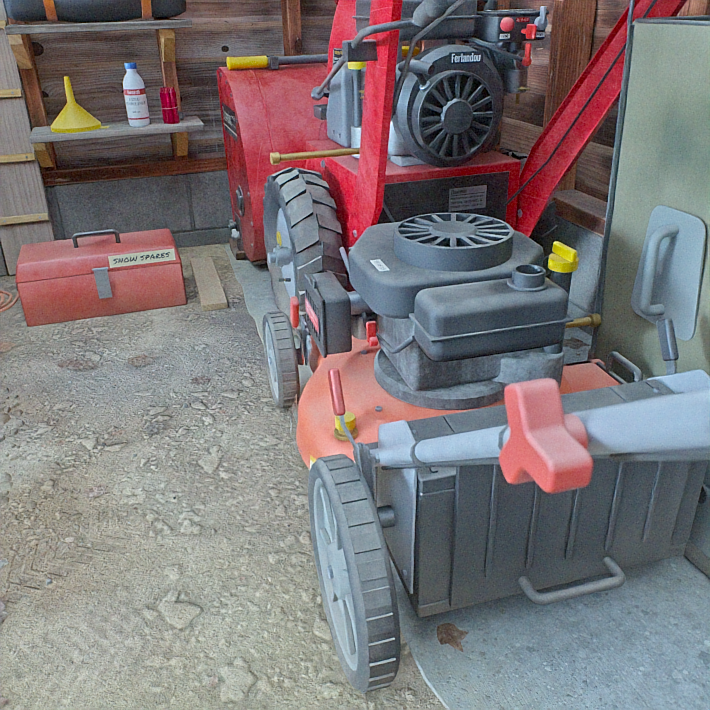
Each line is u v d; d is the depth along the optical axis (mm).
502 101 1463
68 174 2211
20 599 1015
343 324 1159
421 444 676
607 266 1238
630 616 962
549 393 329
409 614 974
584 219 1686
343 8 1788
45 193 2178
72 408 1490
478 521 815
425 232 1083
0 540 1128
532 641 928
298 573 1050
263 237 2068
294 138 2018
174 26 1971
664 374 1148
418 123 1383
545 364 1107
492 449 505
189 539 1120
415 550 842
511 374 1117
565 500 839
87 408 1487
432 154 1440
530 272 1010
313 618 972
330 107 1749
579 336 1736
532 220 1569
